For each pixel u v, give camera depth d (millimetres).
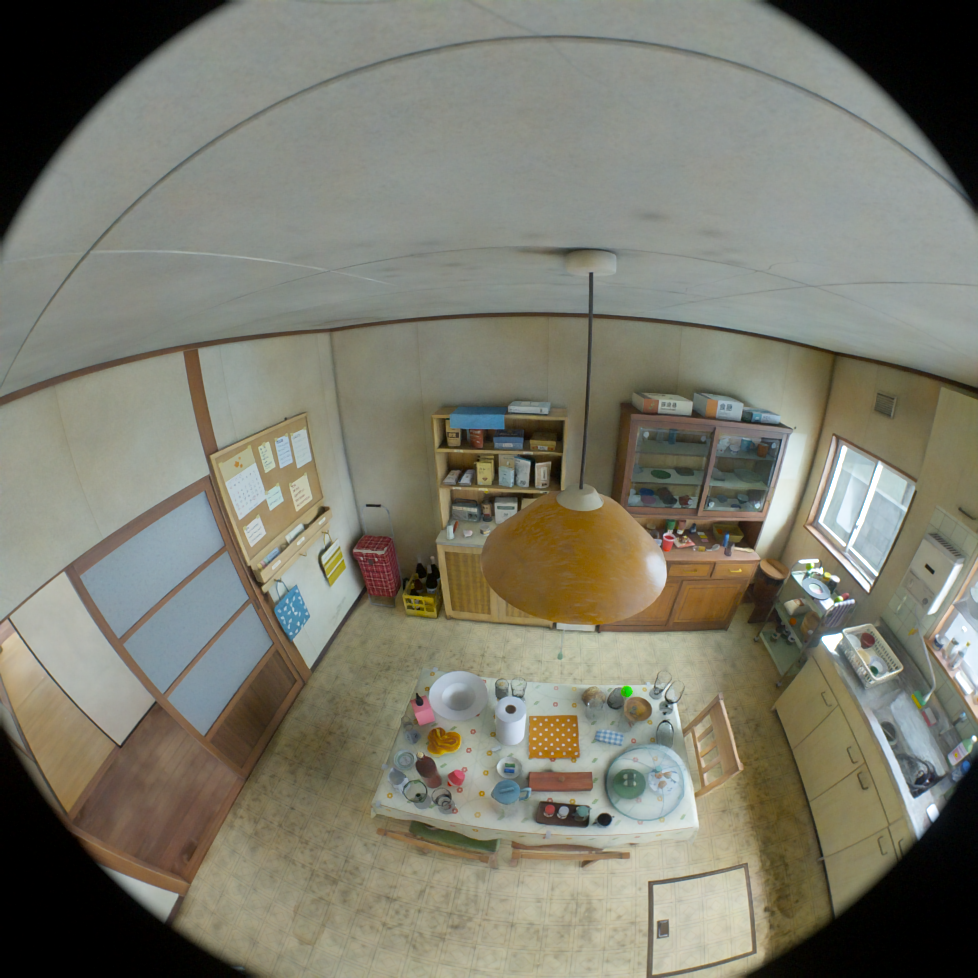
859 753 791
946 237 77
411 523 2977
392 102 117
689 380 2146
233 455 1574
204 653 1312
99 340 442
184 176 118
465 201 293
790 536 2454
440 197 277
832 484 2007
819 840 727
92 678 1103
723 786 1320
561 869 1062
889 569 1272
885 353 929
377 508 2969
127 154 64
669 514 2248
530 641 2620
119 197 95
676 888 833
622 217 321
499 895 943
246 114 89
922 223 87
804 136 87
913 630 936
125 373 879
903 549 1174
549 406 2260
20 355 215
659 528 2633
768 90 65
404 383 2468
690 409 1972
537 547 657
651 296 993
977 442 535
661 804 912
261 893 708
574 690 1494
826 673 1268
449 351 2326
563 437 2266
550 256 555
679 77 82
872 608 1362
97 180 65
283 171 167
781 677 1925
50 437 568
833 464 1981
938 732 510
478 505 2690
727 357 2025
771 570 2387
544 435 2357
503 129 158
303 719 1856
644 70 84
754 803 1147
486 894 948
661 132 139
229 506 1557
